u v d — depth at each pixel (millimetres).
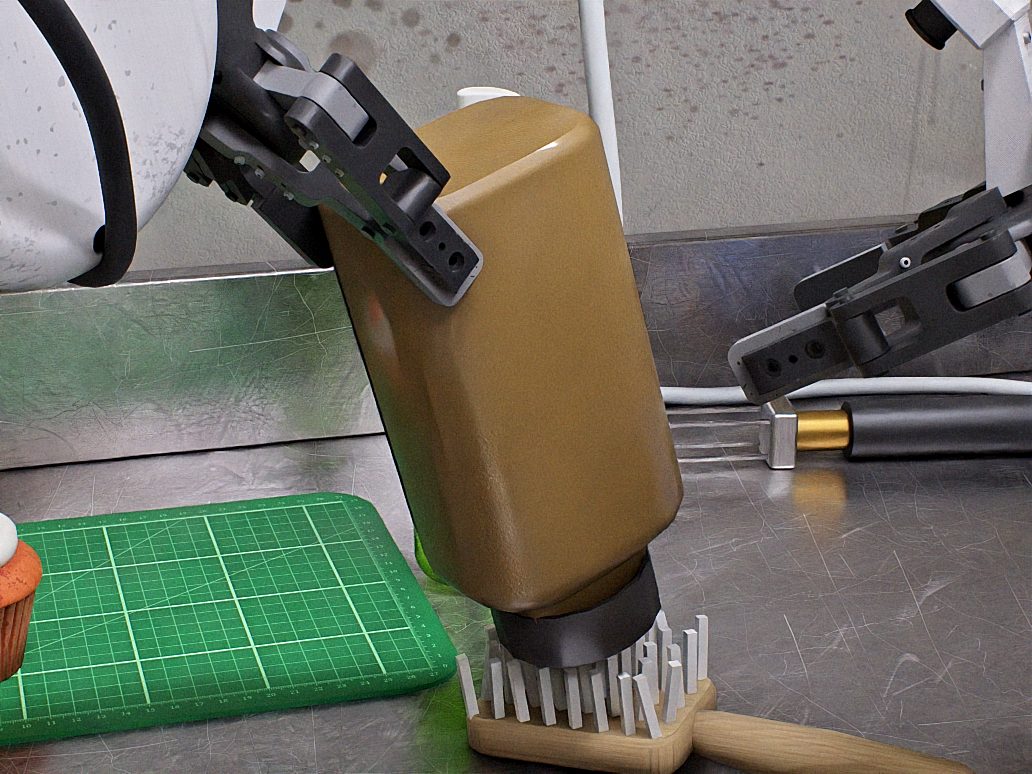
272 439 1151
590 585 782
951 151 1239
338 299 1135
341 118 612
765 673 902
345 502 1071
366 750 839
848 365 676
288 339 1135
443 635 929
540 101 742
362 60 1123
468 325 703
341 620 943
